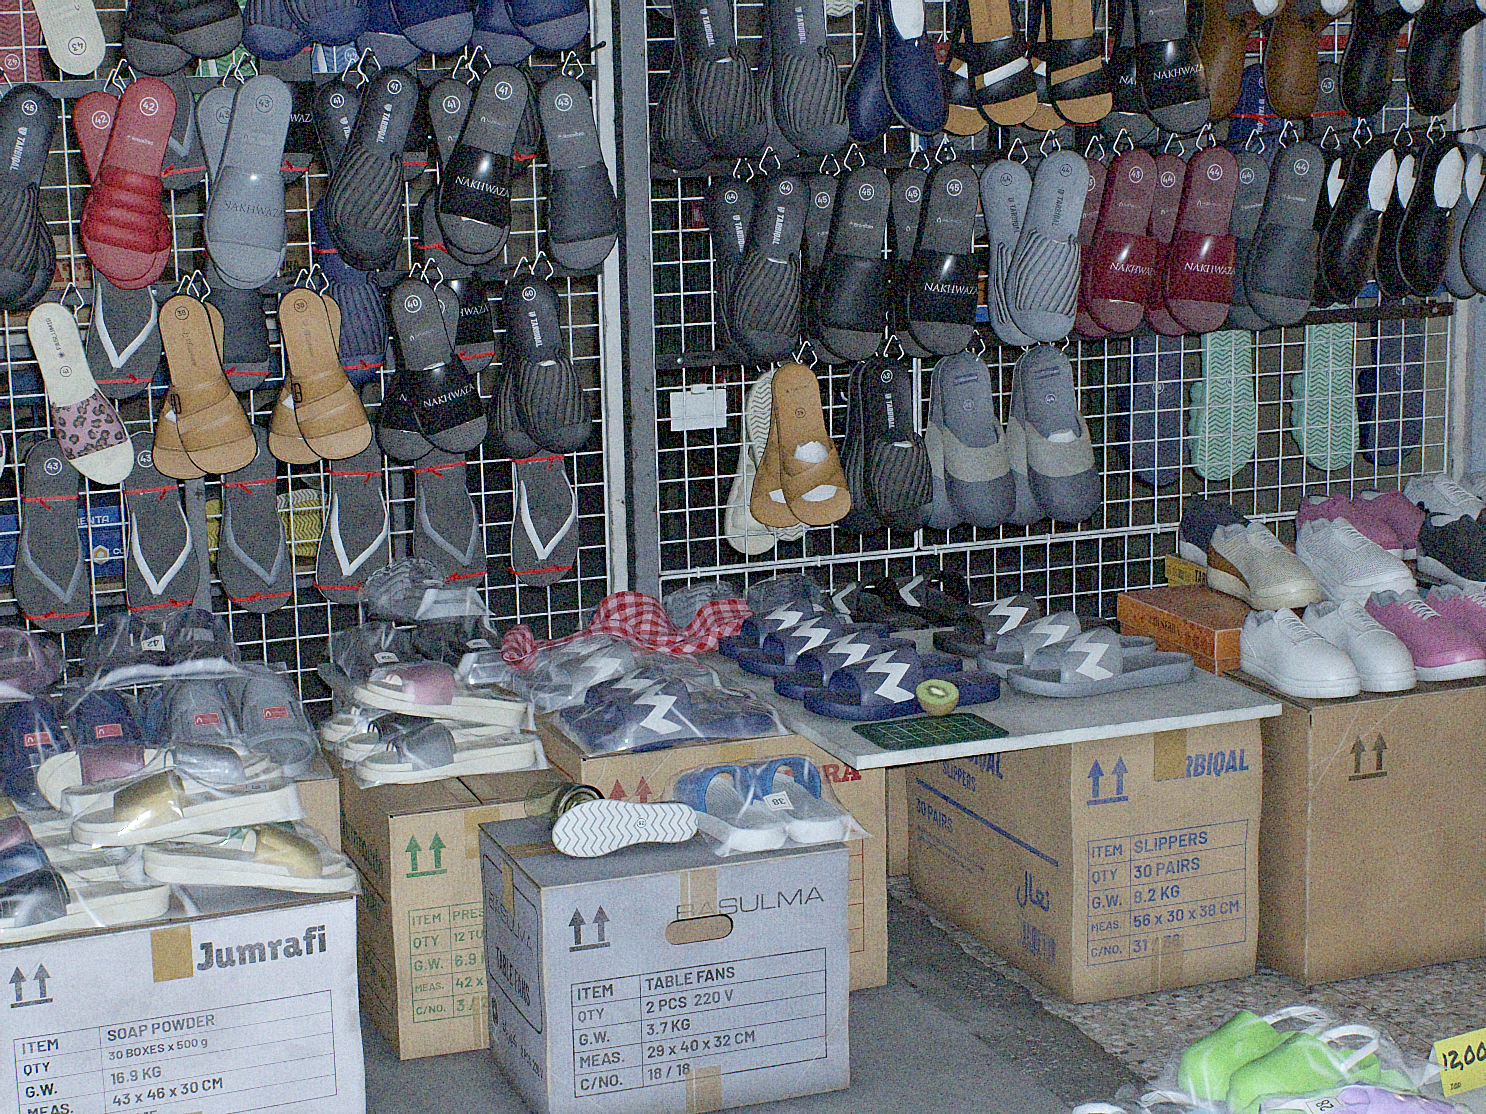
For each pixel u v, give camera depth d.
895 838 4.384
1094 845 3.787
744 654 4.046
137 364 4.129
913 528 4.477
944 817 4.161
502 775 3.763
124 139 3.891
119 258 3.918
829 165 4.480
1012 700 3.847
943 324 4.397
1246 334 4.851
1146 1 4.369
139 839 3.334
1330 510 4.573
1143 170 4.429
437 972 3.664
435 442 4.107
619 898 3.386
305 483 7.726
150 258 3.933
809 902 3.477
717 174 4.416
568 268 4.211
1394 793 3.865
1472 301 5.044
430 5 3.931
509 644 4.058
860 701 3.747
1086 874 3.792
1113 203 4.414
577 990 3.389
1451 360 4.978
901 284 4.439
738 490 4.659
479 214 4.030
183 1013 3.345
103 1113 3.325
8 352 4.086
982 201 4.459
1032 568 6.352
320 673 4.244
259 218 3.906
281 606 4.269
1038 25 4.429
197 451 3.981
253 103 3.920
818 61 4.204
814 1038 3.516
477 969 3.681
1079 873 3.789
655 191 6.774
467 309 4.232
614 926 3.390
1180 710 3.777
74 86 4.044
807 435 4.413
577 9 4.010
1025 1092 3.522
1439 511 4.620
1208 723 3.766
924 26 4.222
